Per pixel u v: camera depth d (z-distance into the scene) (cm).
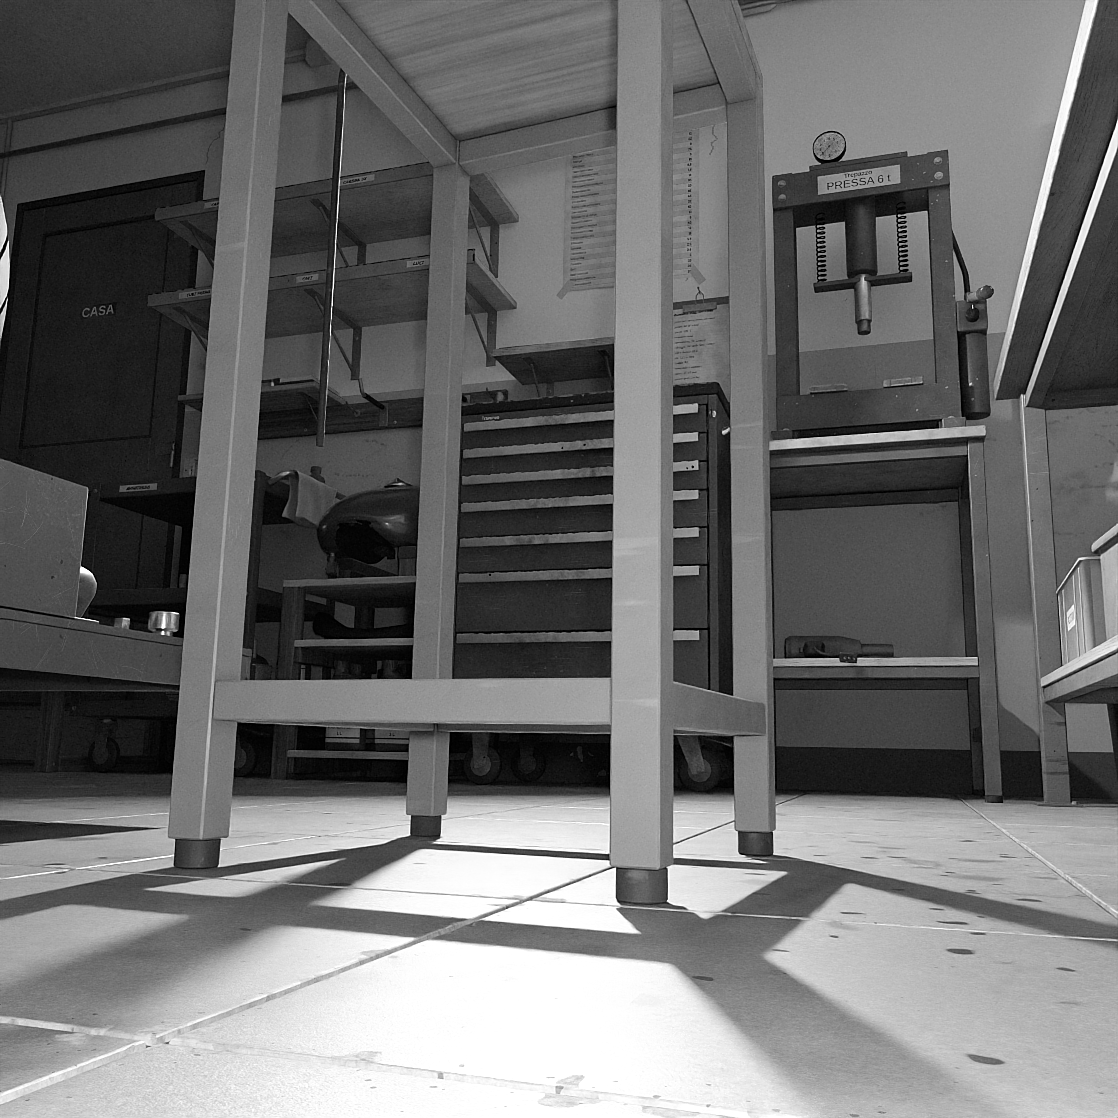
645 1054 31.6
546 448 259.5
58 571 97.6
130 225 383.0
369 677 314.8
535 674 253.0
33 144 403.9
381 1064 30.2
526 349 293.6
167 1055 30.5
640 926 54.7
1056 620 211.9
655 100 71.3
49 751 287.9
